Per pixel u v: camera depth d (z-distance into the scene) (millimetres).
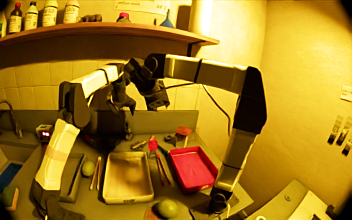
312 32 428
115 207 315
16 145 382
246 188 971
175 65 273
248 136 230
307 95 537
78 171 363
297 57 575
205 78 254
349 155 243
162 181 445
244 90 204
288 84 670
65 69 503
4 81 340
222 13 648
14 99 408
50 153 217
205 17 502
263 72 875
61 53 468
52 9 297
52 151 221
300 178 518
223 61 780
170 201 333
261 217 347
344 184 224
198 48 698
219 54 752
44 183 178
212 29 675
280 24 642
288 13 549
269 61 806
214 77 244
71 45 475
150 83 330
